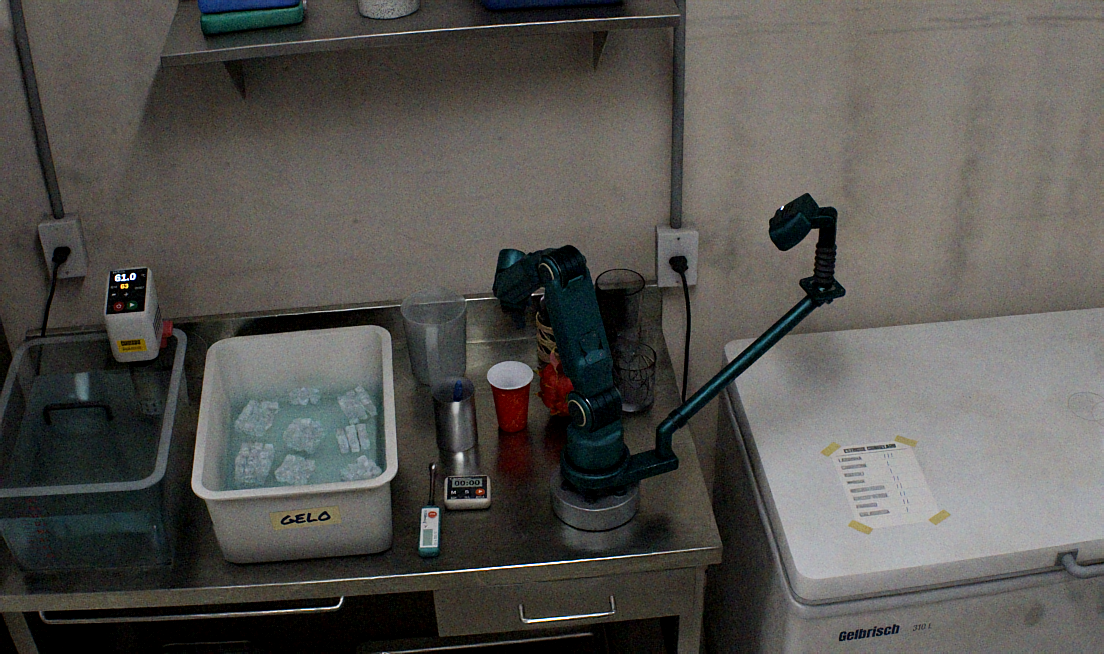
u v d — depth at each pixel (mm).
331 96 2420
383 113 2450
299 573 2209
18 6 2229
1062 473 2326
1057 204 2699
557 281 2116
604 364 2172
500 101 2460
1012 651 2334
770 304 2770
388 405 2286
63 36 2294
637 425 2493
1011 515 2248
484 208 2582
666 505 2320
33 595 2164
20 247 2522
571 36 2401
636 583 2269
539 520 2300
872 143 2580
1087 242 2761
